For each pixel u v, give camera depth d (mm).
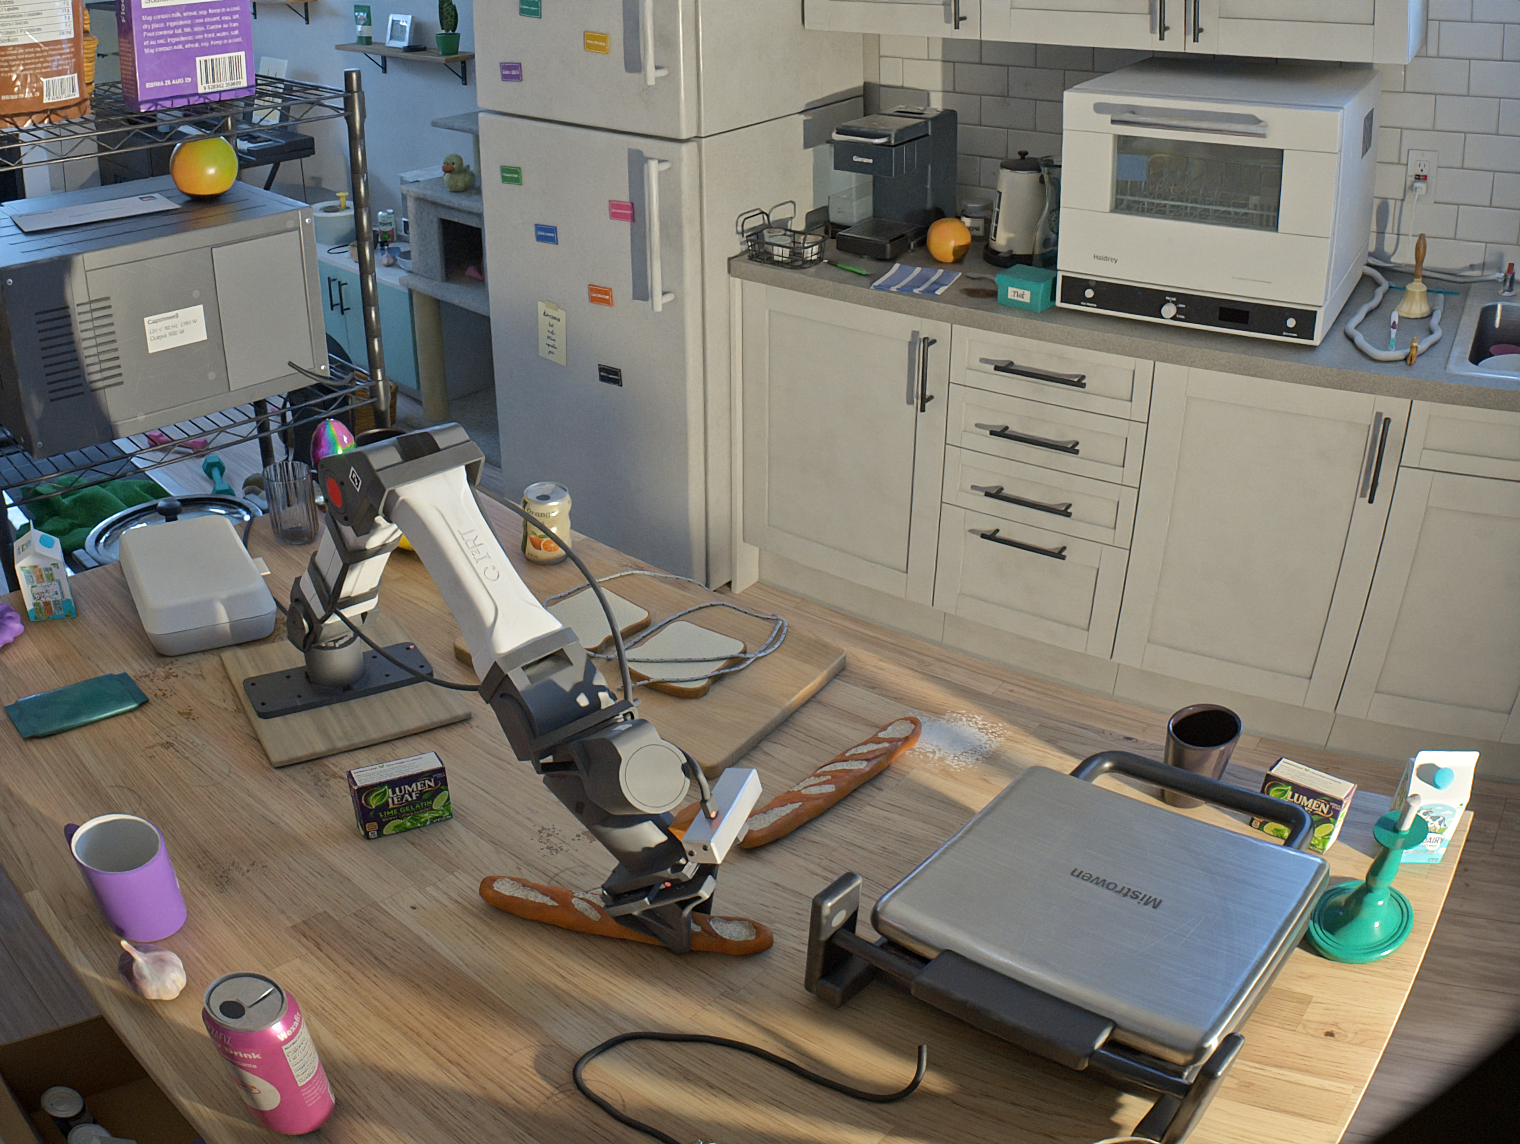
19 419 1387
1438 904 603
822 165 2998
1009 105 2870
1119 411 2110
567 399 2965
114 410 1459
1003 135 2887
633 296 2768
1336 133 1813
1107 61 2679
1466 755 672
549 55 2893
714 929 754
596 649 1177
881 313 2489
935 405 2406
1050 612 2229
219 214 1633
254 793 942
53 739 979
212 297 1571
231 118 1998
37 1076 1050
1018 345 2263
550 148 2920
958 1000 579
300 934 753
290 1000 551
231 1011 527
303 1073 528
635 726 738
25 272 1372
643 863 736
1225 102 1970
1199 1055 475
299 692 1093
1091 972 571
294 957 723
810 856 861
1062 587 2209
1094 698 2190
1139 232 2090
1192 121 1952
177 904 740
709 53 2671
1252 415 1923
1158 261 2065
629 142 2734
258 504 1822
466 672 1179
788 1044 634
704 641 1183
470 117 3994
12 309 1357
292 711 1067
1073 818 745
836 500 2613
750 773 763
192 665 1155
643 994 700
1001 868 702
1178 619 2020
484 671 810
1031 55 2818
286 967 710
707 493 2746
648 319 2741
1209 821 809
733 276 2718
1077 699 2199
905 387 2466
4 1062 1021
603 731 752
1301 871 613
